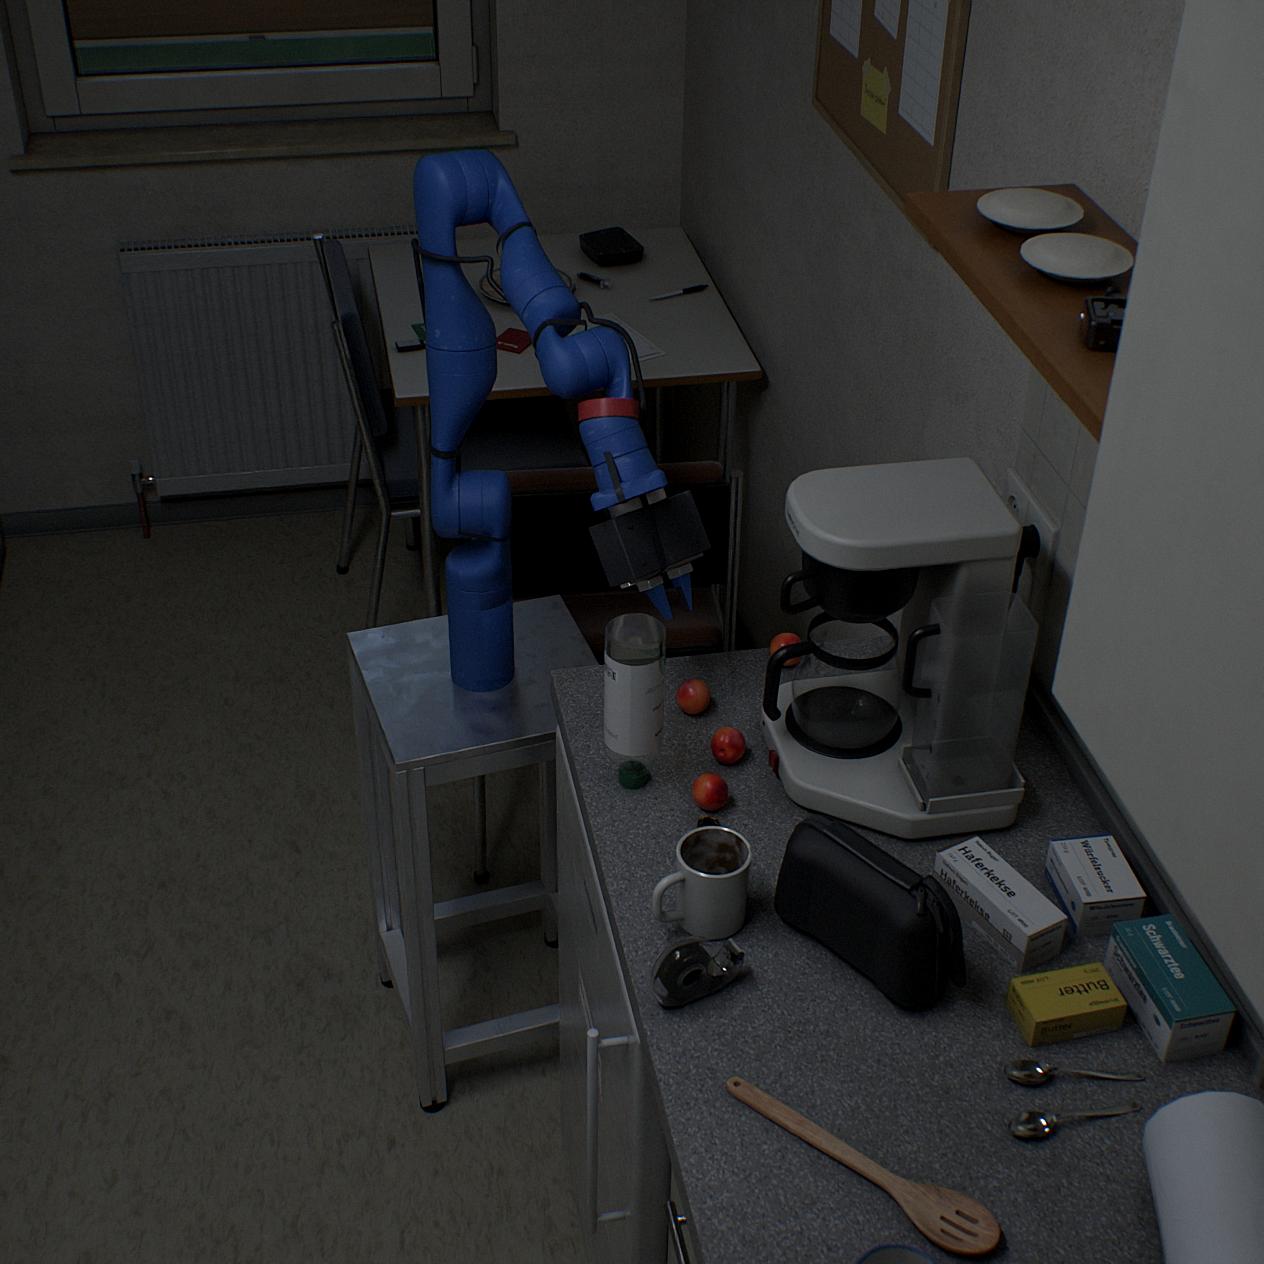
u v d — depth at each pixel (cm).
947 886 189.8
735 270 355.4
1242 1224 143.8
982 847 190.2
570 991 238.0
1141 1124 166.8
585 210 396.7
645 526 203.9
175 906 315.2
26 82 368.9
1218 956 180.1
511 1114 278.5
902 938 171.6
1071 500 204.6
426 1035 267.8
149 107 374.7
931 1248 155.2
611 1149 210.8
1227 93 100.6
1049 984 176.2
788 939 186.0
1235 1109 153.4
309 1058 287.1
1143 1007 175.6
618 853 196.5
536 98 379.8
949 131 230.4
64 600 393.7
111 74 372.3
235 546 413.3
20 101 367.1
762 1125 165.9
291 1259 256.2
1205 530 108.1
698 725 215.7
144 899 316.5
